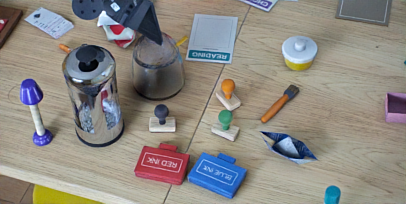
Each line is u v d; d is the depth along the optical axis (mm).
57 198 1889
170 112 1674
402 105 1673
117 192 1542
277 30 1833
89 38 1827
